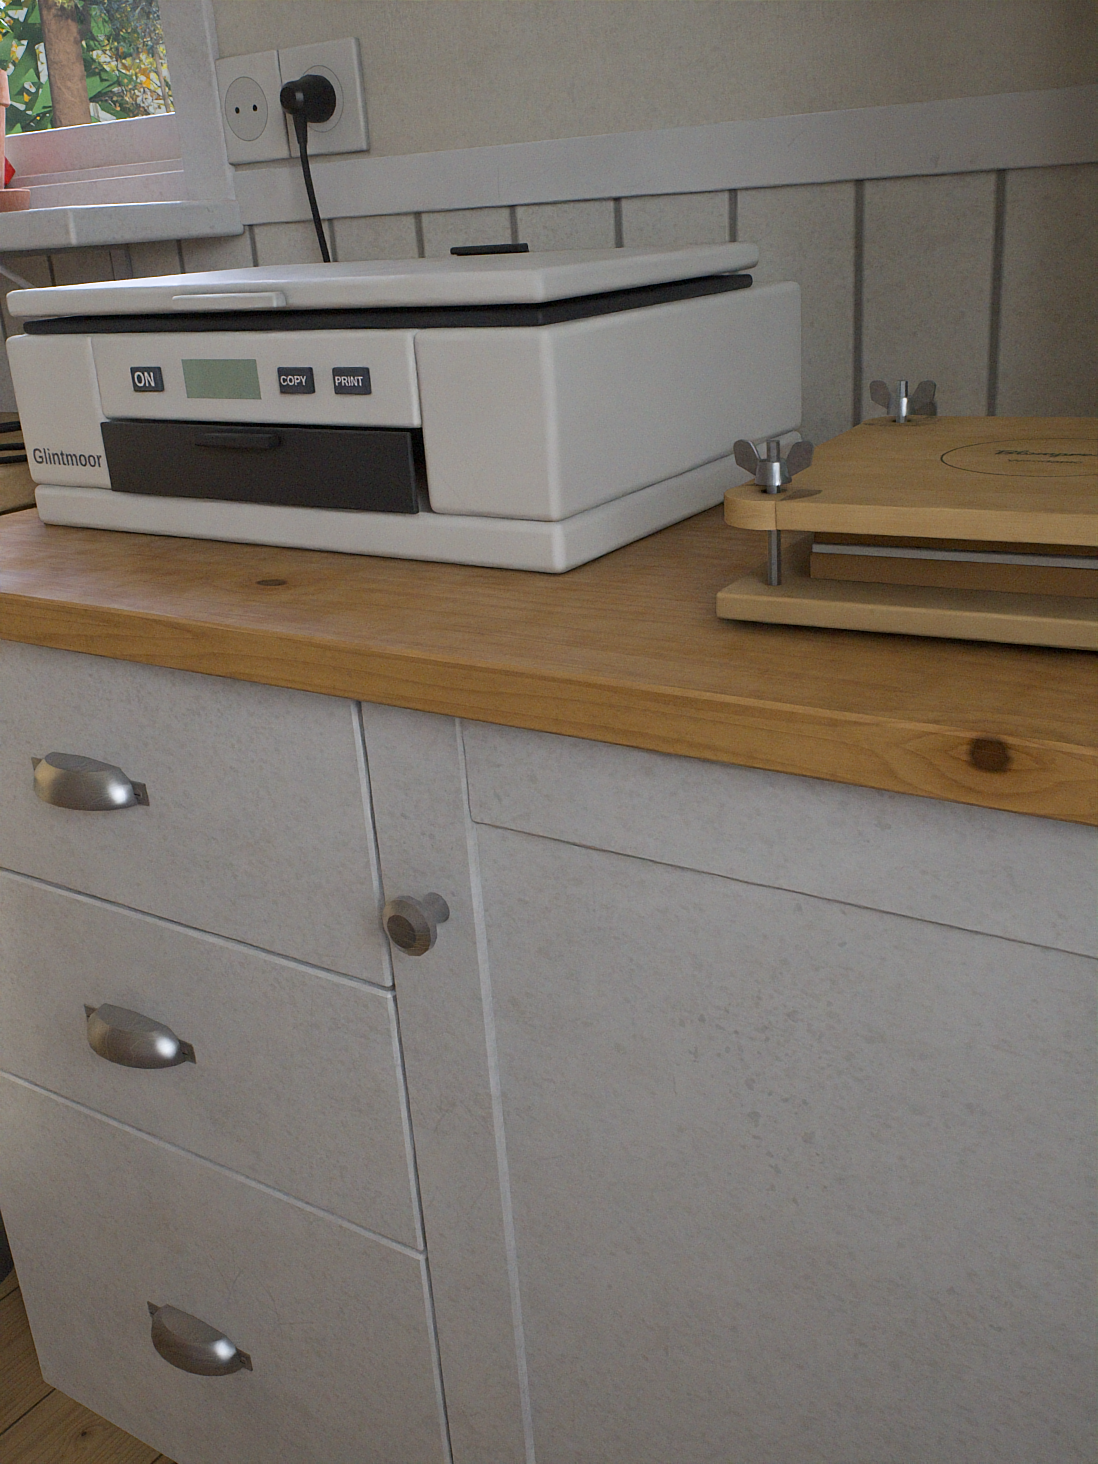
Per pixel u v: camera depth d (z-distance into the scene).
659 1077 0.640
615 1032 0.646
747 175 0.967
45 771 0.794
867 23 0.897
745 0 0.935
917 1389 0.616
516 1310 0.749
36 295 0.861
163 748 0.755
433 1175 0.748
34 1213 1.023
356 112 1.125
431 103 1.094
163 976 0.828
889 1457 0.639
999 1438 0.599
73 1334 1.054
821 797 0.537
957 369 0.938
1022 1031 0.528
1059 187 0.867
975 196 0.896
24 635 0.754
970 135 0.880
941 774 0.482
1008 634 0.542
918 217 0.919
